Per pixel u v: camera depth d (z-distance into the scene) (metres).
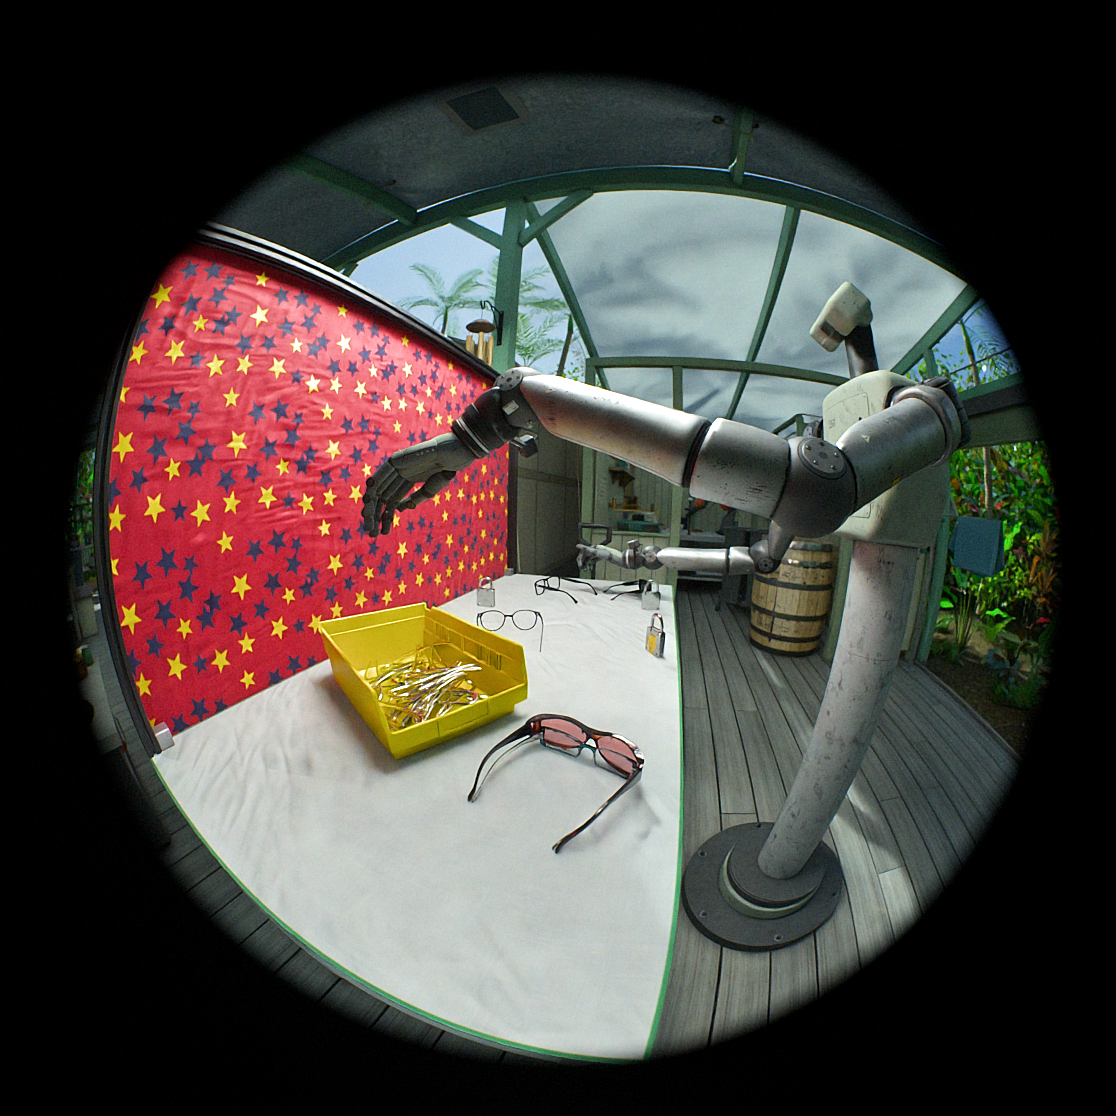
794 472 0.269
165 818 0.514
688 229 1.538
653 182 1.103
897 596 0.503
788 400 3.560
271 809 0.244
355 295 0.521
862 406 0.465
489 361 1.305
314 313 0.466
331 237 1.400
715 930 0.590
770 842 0.706
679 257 1.827
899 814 0.800
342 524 0.651
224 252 0.215
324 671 0.571
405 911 0.183
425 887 0.213
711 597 4.340
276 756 0.328
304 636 0.567
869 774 1.109
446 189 1.244
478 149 0.887
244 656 0.435
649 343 2.996
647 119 0.645
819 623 2.428
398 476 0.450
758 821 1.041
